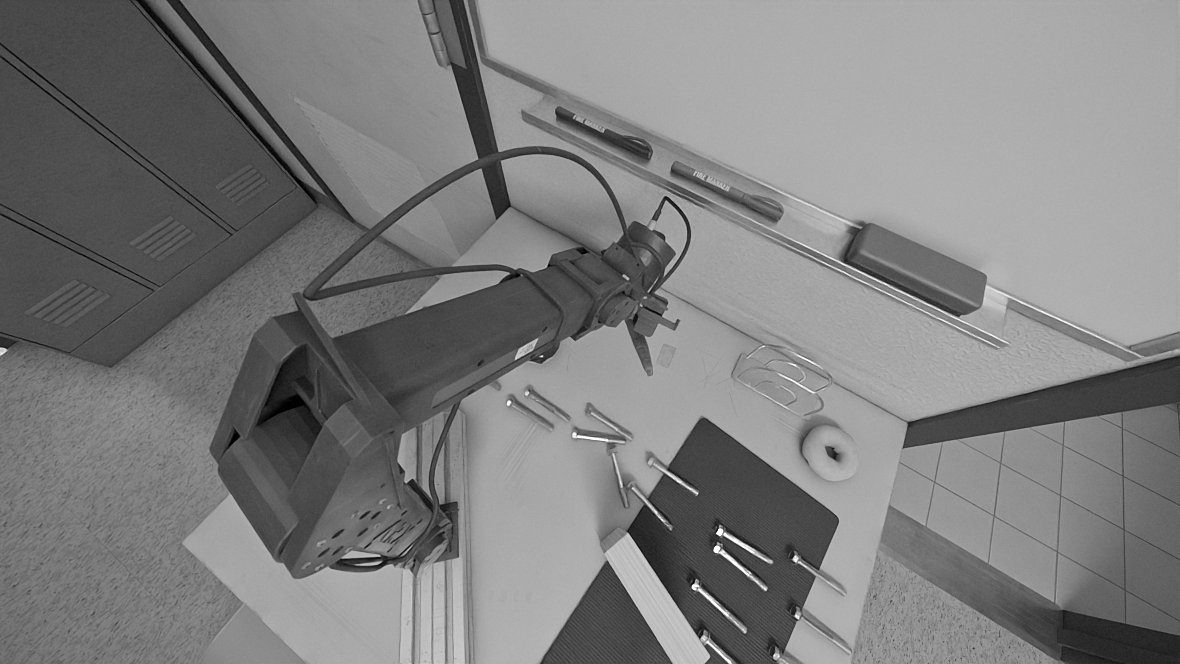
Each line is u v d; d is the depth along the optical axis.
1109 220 0.307
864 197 0.397
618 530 0.533
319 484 0.170
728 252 0.592
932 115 0.316
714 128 0.428
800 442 0.644
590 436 0.619
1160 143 0.262
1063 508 1.317
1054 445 1.412
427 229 1.280
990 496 1.322
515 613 0.523
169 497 1.202
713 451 0.626
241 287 1.536
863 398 0.685
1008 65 0.272
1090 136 0.277
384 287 1.567
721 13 0.341
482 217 0.968
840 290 0.531
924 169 0.349
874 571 1.206
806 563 0.553
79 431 1.274
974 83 0.288
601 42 0.423
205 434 1.288
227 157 1.353
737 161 0.444
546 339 0.300
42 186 1.038
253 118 1.358
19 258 1.066
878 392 0.655
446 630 0.483
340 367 0.177
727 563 0.558
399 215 0.199
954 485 1.333
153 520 1.173
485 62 0.531
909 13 0.279
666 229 0.628
